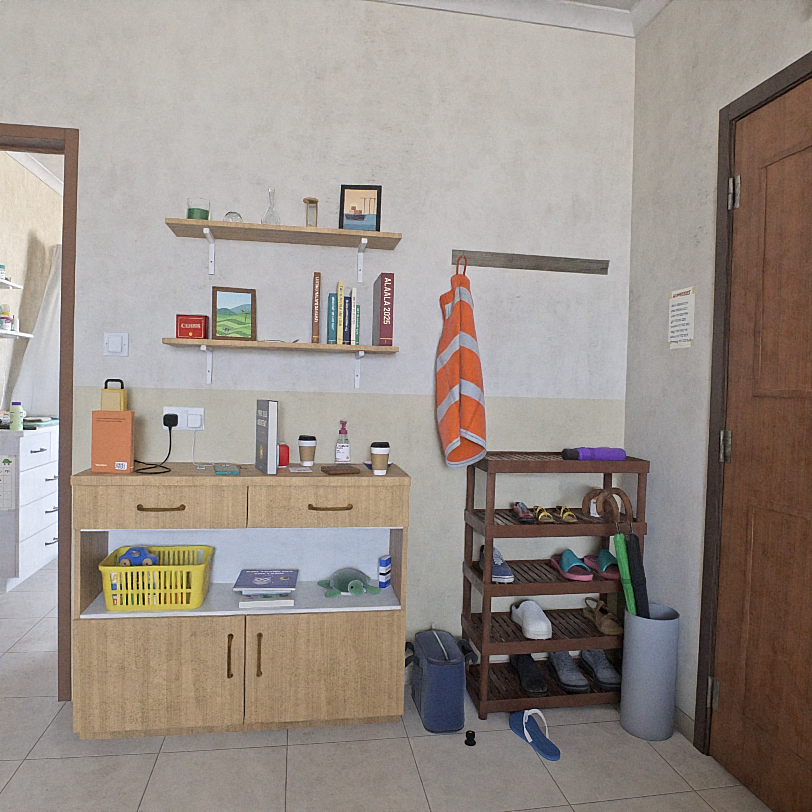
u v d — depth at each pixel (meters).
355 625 2.041
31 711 2.117
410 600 2.412
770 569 1.733
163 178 2.210
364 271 2.345
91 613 1.924
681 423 2.164
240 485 1.945
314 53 2.289
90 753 1.892
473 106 2.400
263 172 2.270
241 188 2.258
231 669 1.975
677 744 2.035
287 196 2.288
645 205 2.422
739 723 1.832
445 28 2.372
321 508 1.968
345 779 1.816
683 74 2.183
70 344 2.165
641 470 2.243
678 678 2.135
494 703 2.171
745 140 1.869
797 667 1.624
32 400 4.364
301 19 2.277
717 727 1.928
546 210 2.463
